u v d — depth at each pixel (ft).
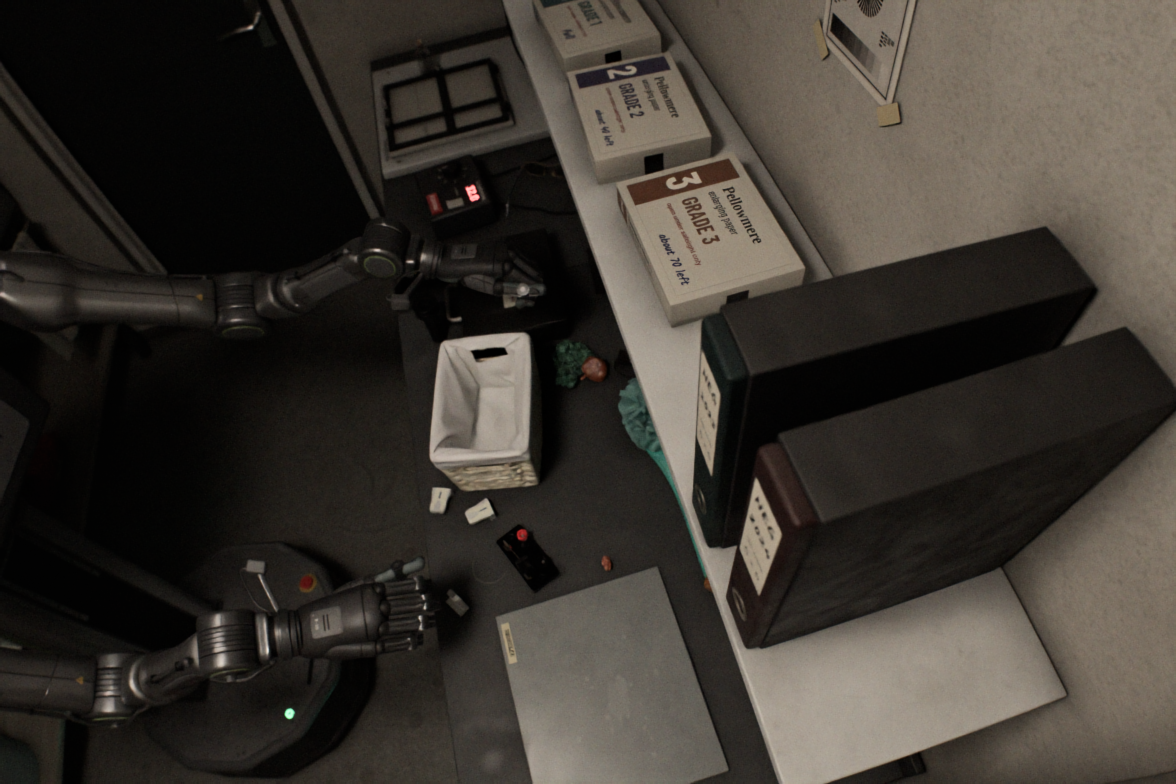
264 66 6.433
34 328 3.226
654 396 2.260
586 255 4.701
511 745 3.120
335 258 3.531
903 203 1.879
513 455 3.404
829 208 2.340
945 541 1.376
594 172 2.828
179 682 2.866
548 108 3.160
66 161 6.441
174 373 8.269
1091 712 1.558
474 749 3.128
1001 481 1.140
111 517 7.266
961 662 1.717
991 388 1.140
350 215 8.139
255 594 5.699
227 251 8.104
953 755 2.415
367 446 7.364
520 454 3.404
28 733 5.335
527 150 5.378
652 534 3.585
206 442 7.650
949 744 2.431
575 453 3.893
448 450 3.487
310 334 8.324
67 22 5.548
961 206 1.625
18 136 6.041
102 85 6.110
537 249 4.487
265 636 2.739
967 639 1.745
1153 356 1.163
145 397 8.124
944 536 1.339
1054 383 1.130
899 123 1.782
